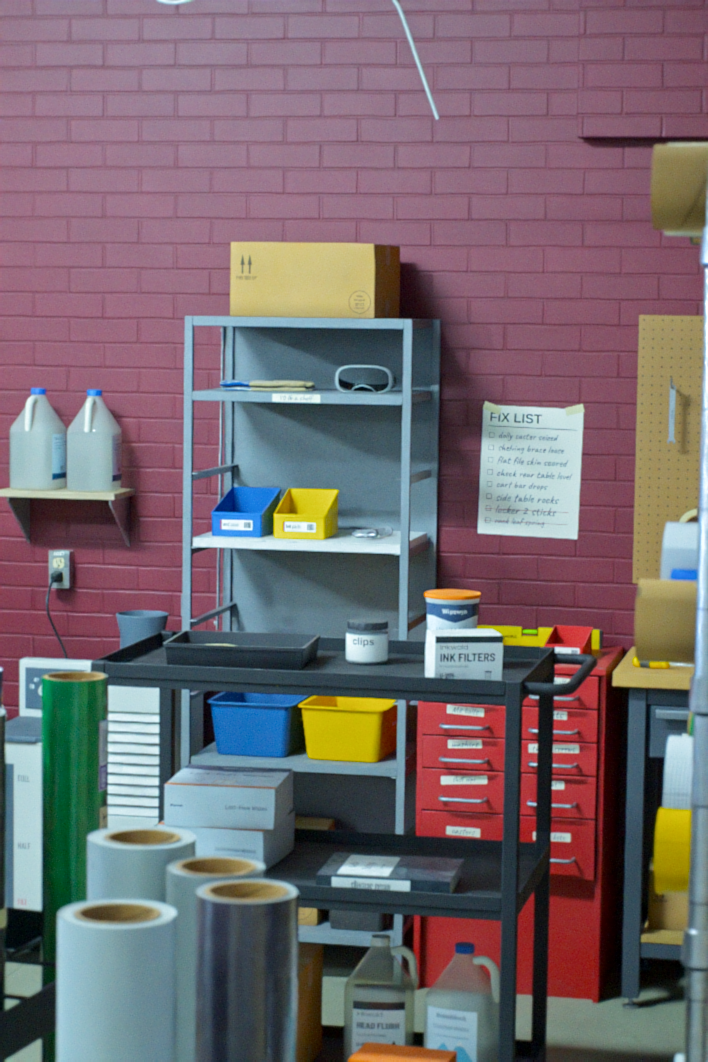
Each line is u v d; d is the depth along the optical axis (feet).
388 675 16.155
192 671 16.433
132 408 23.131
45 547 23.433
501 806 21.234
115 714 21.952
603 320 22.131
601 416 22.210
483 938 21.525
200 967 8.252
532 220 22.187
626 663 21.246
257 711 21.782
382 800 22.938
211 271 22.855
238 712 21.822
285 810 17.620
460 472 22.526
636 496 22.126
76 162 23.037
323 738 21.711
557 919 21.371
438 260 22.399
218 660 17.023
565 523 22.357
